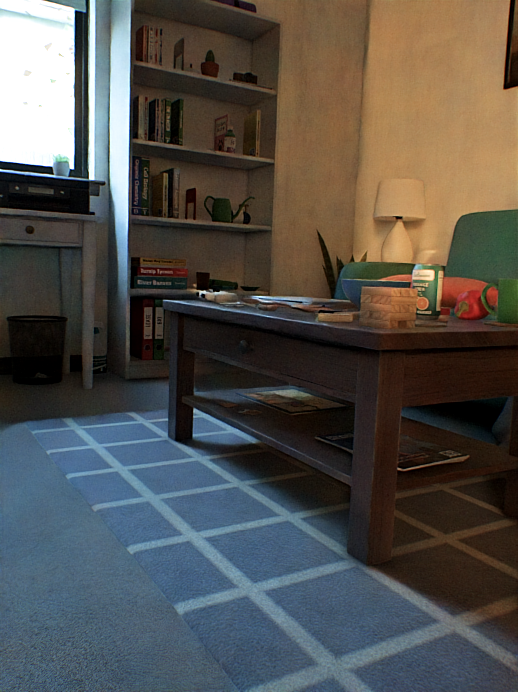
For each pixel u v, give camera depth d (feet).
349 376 3.879
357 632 3.007
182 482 5.030
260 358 4.823
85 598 3.252
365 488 3.683
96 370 9.802
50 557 3.692
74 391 8.584
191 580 3.448
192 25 10.435
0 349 9.609
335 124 12.274
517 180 9.441
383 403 3.600
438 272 4.368
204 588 3.367
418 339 3.591
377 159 12.144
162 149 9.692
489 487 5.201
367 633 3.002
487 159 9.906
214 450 5.962
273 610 3.174
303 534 4.116
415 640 2.959
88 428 6.589
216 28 10.535
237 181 11.212
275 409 5.755
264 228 10.577
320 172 12.230
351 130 12.488
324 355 4.100
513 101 9.465
